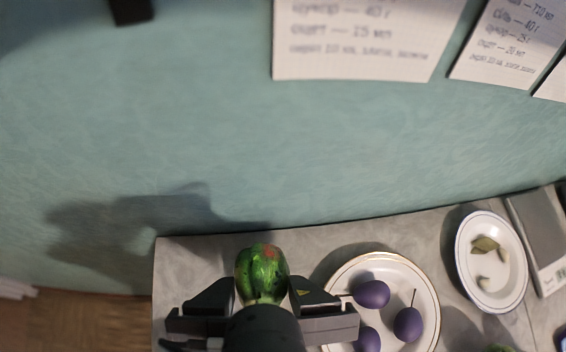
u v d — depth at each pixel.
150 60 0.121
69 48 0.102
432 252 0.336
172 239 0.334
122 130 0.161
